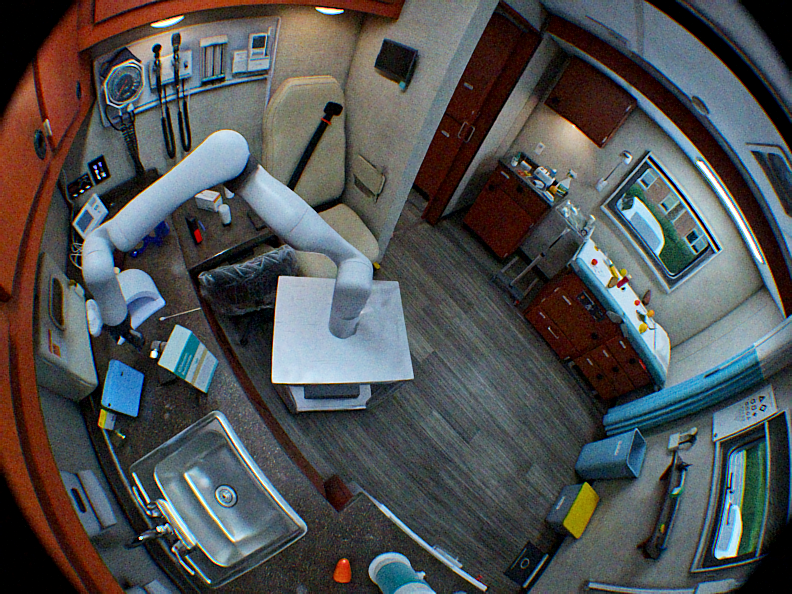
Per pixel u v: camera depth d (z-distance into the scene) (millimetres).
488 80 1641
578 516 1260
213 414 547
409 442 1518
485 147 2012
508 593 1014
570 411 2004
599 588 625
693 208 1282
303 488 539
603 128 1408
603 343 1879
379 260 2020
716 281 1304
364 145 1412
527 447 1715
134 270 570
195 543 333
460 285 2332
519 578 1096
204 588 257
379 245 1817
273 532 471
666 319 1833
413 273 2230
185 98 691
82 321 394
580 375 2244
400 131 1192
